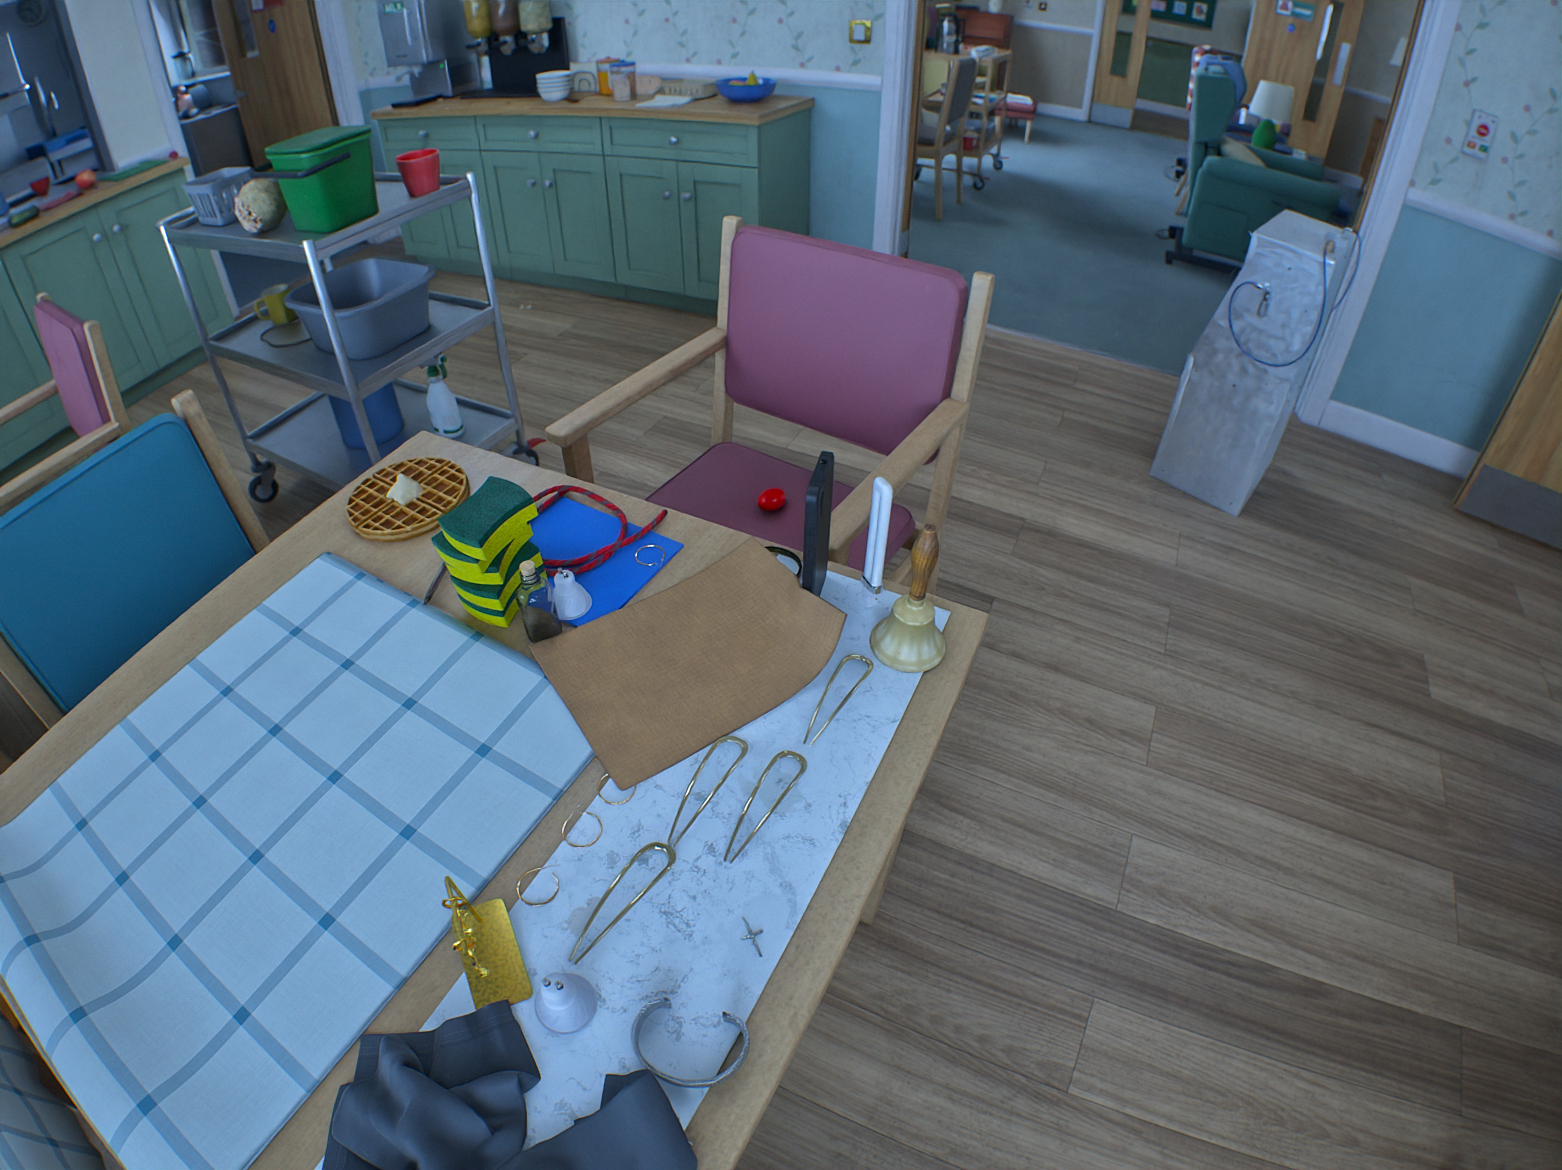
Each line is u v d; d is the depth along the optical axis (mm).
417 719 753
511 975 567
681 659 818
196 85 4117
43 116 4257
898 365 1331
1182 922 1294
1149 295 3497
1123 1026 1163
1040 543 2104
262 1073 492
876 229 3045
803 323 1395
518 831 667
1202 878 1357
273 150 1421
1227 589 1957
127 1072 458
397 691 780
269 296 1941
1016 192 4793
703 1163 472
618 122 2762
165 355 2930
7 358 2294
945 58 4297
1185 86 7906
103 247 2504
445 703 769
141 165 2661
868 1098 1108
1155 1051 1125
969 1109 1085
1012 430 2536
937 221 4228
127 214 2550
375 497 1030
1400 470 2411
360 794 686
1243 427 2044
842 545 1050
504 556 835
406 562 945
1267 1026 1128
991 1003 1215
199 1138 440
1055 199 4715
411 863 638
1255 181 3297
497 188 3222
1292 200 3268
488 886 632
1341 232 1858
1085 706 1685
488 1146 461
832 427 1481
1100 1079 1101
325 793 684
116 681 793
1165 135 7011
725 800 695
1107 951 1268
